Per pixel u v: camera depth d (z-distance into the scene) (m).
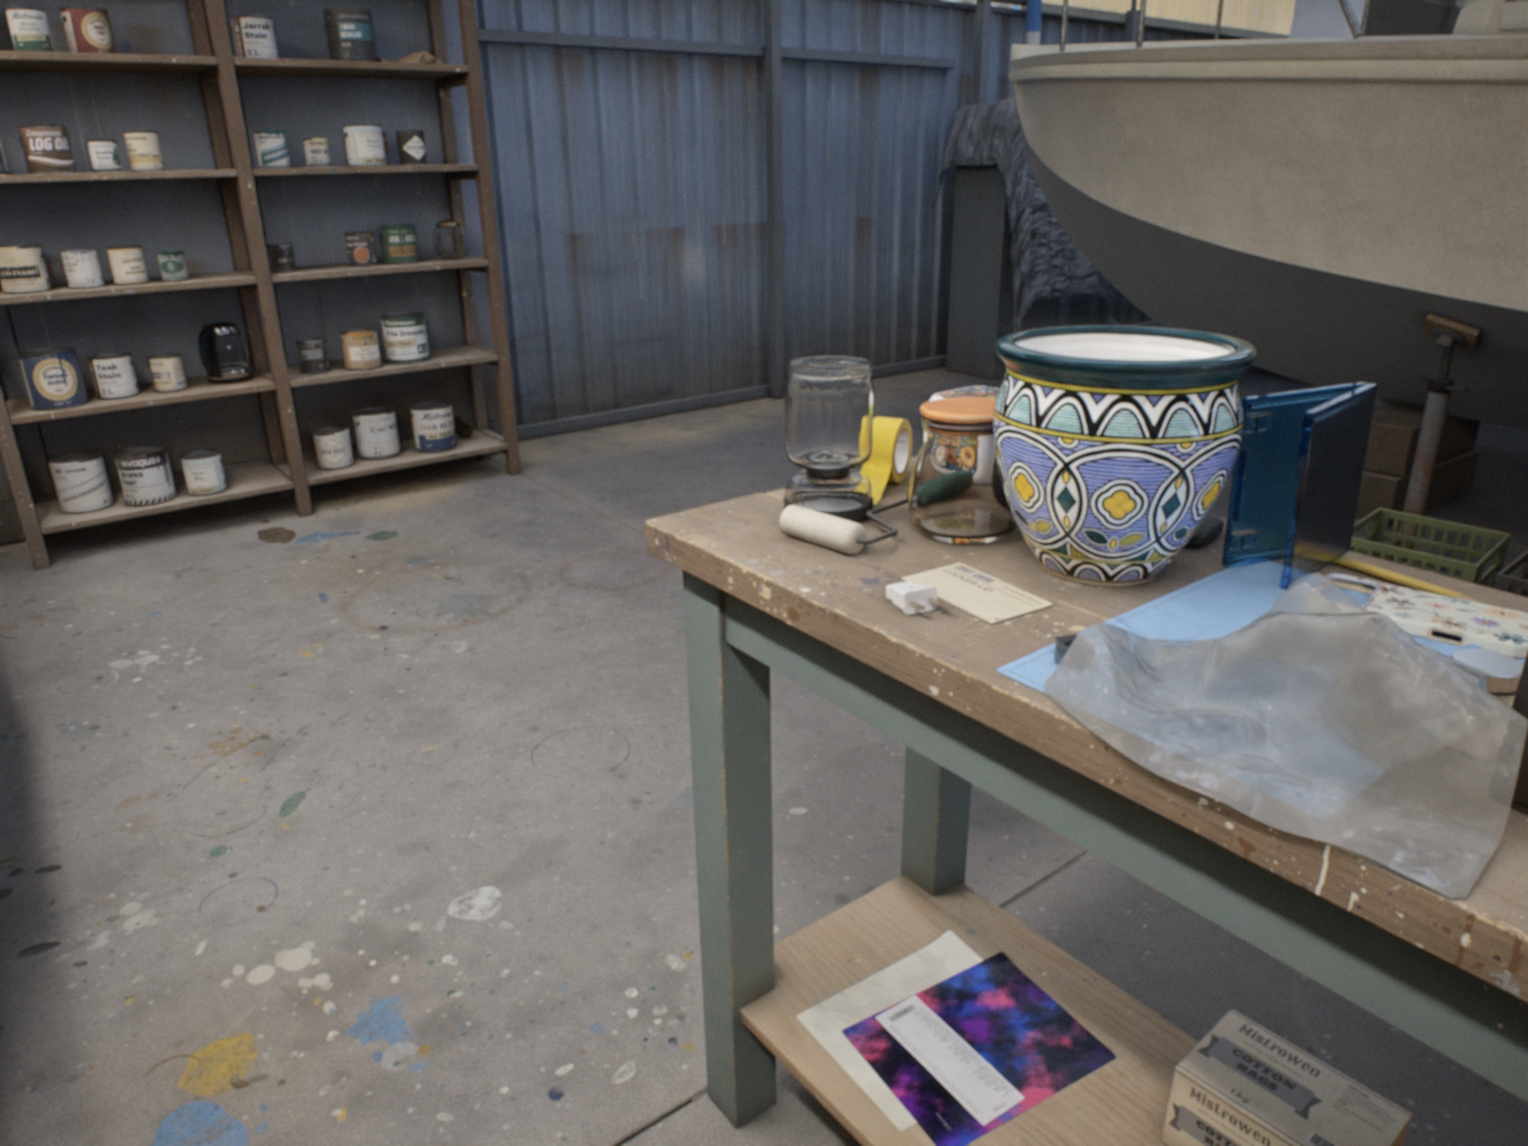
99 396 3.715
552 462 4.855
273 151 3.787
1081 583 0.984
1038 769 0.827
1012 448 0.945
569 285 5.261
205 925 1.870
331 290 4.339
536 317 5.202
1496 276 2.827
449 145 4.404
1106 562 0.945
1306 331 3.834
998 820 2.133
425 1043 1.607
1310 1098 1.082
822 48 5.779
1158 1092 1.236
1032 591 0.969
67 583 3.501
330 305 4.353
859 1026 1.343
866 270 6.434
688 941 1.814
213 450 3.985
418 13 4.236
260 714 2.613
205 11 3.791
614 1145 1.435
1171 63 3.435
